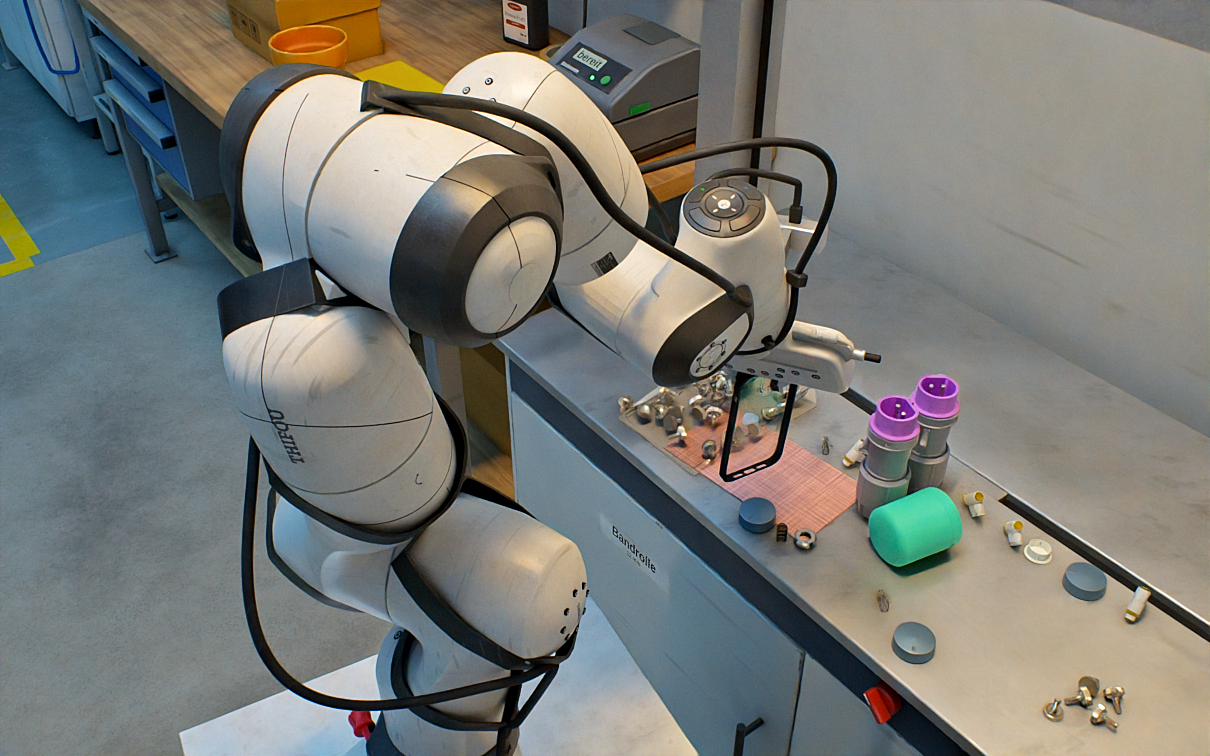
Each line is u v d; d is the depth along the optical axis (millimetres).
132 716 2080
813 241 981
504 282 572
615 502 1575
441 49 2343
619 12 2237
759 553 1313
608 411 1522
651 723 1124
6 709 2095
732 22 1402
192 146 2722
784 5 1425
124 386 2869
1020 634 1216
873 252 1916
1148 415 1506
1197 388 1518
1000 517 1356
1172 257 1476
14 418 2771
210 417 2767
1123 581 1290
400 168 573
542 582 783
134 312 3135
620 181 719
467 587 784
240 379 614
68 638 2226
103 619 2264
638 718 1129
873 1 1716
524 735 1114
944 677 1172
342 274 602
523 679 807
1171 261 1480
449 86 676
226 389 2855
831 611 1243
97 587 2332
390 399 644
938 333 1659
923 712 1155
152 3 2579
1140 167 1465
